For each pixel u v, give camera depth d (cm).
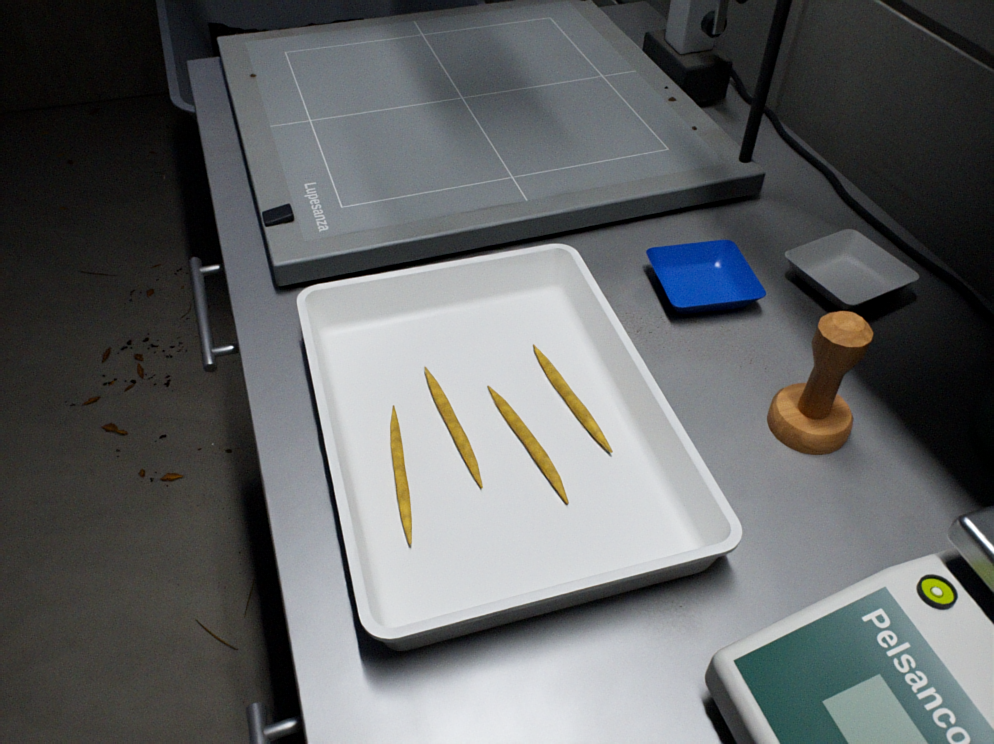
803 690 42.0
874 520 55.9
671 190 78.0
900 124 79.5
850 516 56.1
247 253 75.6
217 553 152.6
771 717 41.7
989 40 68.9
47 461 167.3
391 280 67.3
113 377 183.6
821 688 41.7
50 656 139.0
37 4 245.4
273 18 206.2
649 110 88.2
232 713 132.5
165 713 132.5
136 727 131.0
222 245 76.4
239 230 78.0
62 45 254.4
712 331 68.8
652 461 58.7
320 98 89.5
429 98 89.8
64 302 200.8
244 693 134.7
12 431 172.7
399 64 95.2
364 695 47.3
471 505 56.2
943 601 42.5
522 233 75.7
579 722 46.4
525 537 54.5
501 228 74.5
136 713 132.5
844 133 86.9
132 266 210.6
